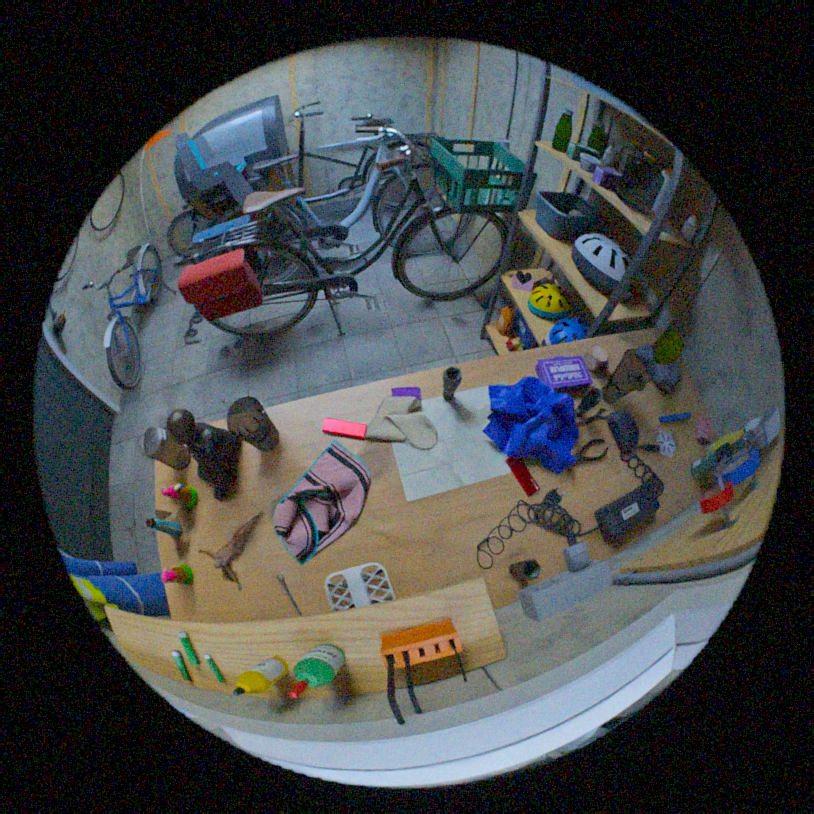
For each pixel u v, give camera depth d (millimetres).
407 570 590
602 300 906
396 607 322
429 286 2092
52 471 843
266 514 629
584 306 1295
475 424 719
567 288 1377
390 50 1188
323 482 659
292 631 305
